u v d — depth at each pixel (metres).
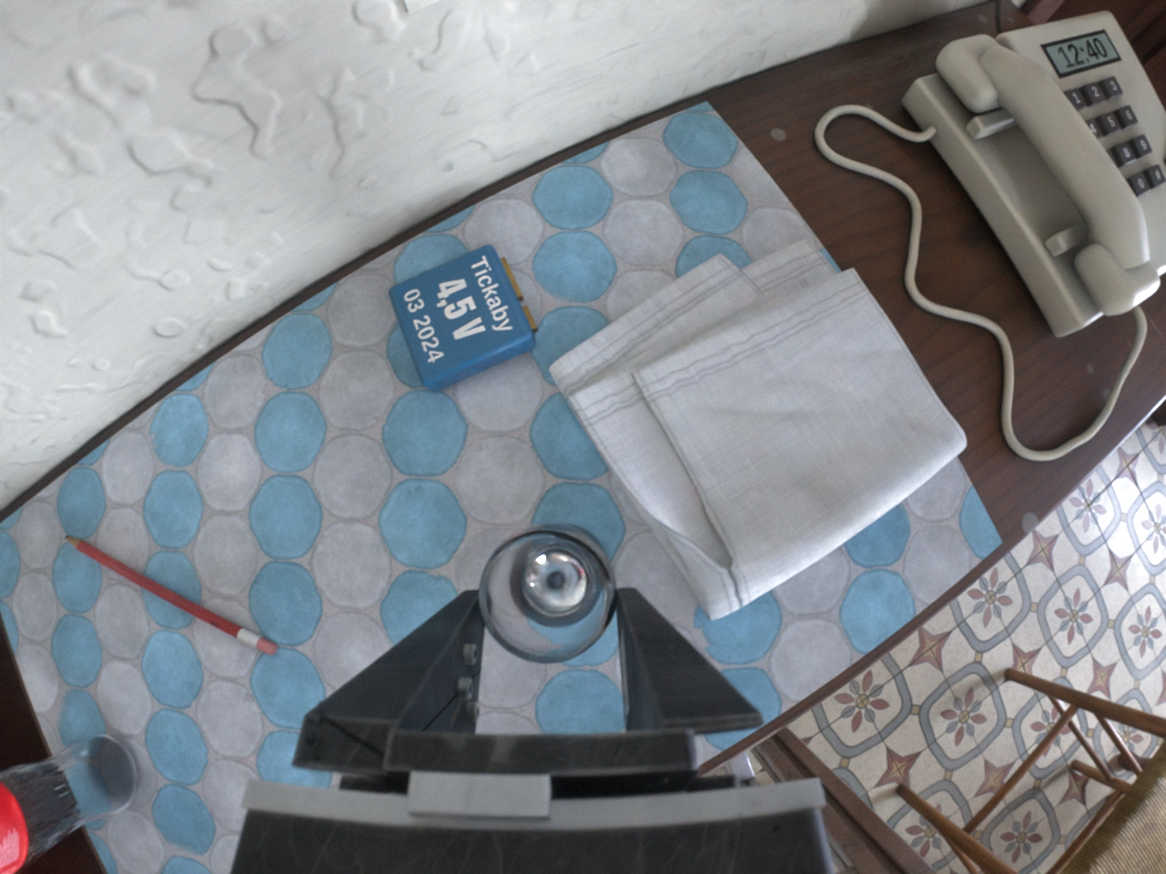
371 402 0.278
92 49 0.117
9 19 0.096
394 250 0.293
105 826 0.236
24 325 0.182
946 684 1.001
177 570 0.263
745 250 0.293
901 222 0.299
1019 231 0.274
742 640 0.259
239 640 0.251
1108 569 1.037
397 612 0.261
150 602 0.260
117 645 0.255
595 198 0.298
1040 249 0.267
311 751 0.080
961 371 0.284
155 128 0.154
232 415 0.277
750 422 0.268
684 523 0.261
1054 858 0.922
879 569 0.264
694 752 0.079
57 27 0.106
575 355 0.274
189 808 0.240
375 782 0.093
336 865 0.066
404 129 0.228
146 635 0.256
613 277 0.290
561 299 0.288
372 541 0.267
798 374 0.272
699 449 0.266
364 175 0.241
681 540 0.247
